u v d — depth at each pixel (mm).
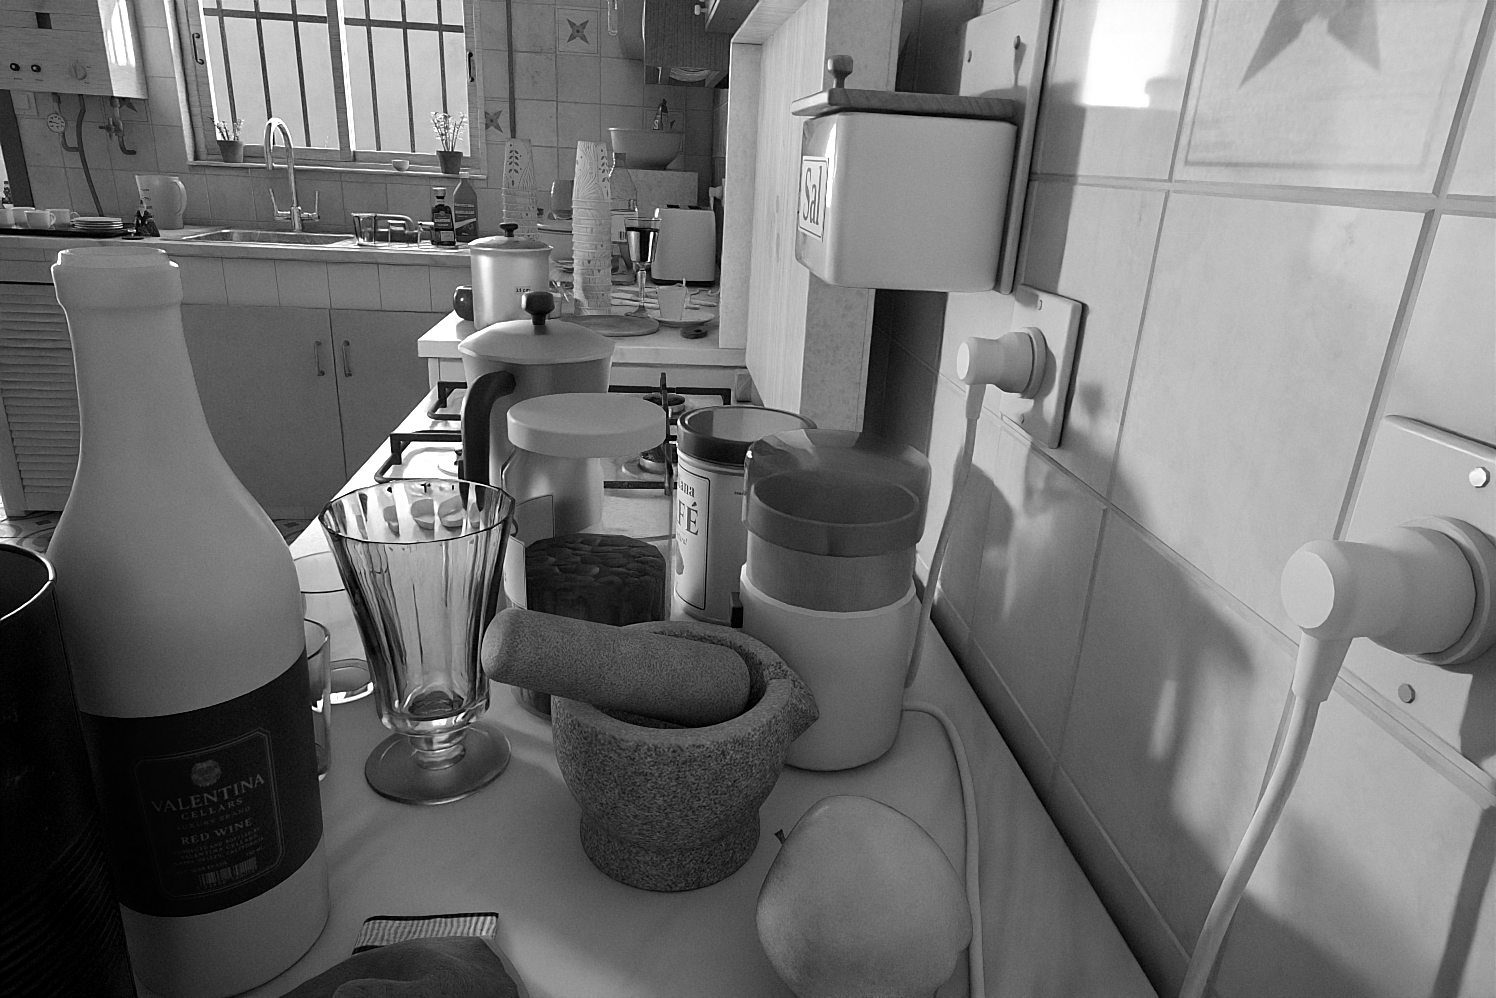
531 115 3281
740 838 450
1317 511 319
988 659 623
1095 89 482
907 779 526
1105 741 463
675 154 2983
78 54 2889
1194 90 394
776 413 716
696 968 397
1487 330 256
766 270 1381
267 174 3260
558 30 3197
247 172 3251
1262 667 347
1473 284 260
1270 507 343
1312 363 322
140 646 308
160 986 364
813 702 458
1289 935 330
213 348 2875
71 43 2877
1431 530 254
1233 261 366
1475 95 261
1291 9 335
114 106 3069
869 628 494
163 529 310
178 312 312
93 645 306
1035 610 547
